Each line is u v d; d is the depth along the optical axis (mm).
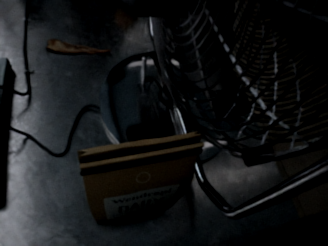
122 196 272
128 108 497
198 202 437
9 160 422
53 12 664
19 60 551
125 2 263
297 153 200
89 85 541
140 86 531
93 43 616
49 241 363
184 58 449
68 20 653
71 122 485
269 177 485
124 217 364
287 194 211
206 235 406
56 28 628
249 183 471
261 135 540
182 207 427
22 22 625
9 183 400
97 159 232
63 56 577
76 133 473
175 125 491
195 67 426
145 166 256
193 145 244
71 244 366
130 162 236
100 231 385
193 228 410
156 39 424
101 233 383
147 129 477
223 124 513
